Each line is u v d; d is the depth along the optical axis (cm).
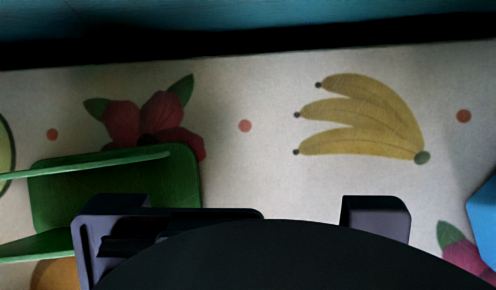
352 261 6.1
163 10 30.8
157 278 5.2
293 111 35.3
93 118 37.5
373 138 34.6
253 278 5.5
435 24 37.7
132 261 5.4
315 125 35.1
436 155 34.0
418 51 34.0
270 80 35.5
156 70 36.7
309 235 6.5
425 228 34.3
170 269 5.4
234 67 35.8
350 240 6.6
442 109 33.9
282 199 35.6
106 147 37.5
